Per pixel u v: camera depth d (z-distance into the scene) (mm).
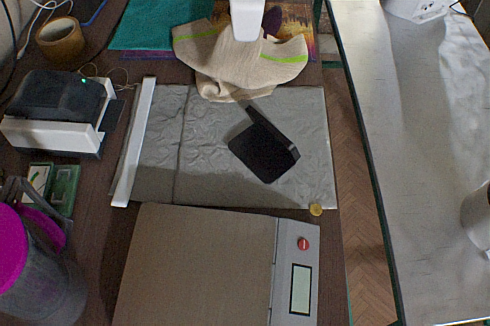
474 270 648
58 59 743
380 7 1075
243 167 618
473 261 658
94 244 541
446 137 815
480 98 887
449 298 621
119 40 779
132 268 484
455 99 880
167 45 766
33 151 611
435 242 680
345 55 950
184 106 684
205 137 647
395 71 924
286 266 498
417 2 998
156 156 624
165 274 482
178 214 528
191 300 464
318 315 494
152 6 846
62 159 620
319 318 492
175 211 531
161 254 496
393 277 667
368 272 1266
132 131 650
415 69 932
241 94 698
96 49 772
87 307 490
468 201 703
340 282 519
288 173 614
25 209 419
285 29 808
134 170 607
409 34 1010
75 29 735
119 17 832
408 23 1039
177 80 721
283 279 488
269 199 588
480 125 838
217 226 520
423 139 810
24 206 417
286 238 519
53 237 499
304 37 795
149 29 798
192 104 684
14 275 336
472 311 606
